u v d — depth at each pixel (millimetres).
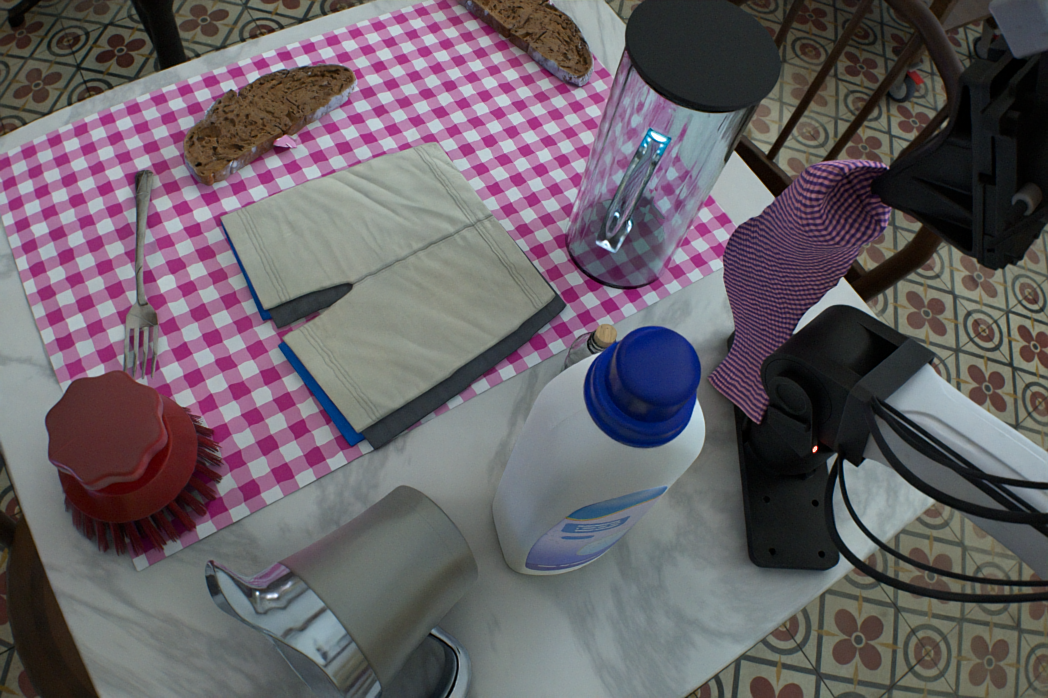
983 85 332
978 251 384
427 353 638
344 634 447
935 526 1461
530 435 430
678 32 526
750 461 632
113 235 656
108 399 492
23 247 640
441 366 635
